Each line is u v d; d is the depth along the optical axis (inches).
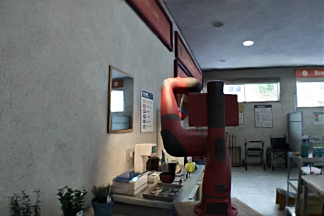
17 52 29.31
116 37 59.67
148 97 82.09
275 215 97.68
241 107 239.96
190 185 54.43
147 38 83.60
